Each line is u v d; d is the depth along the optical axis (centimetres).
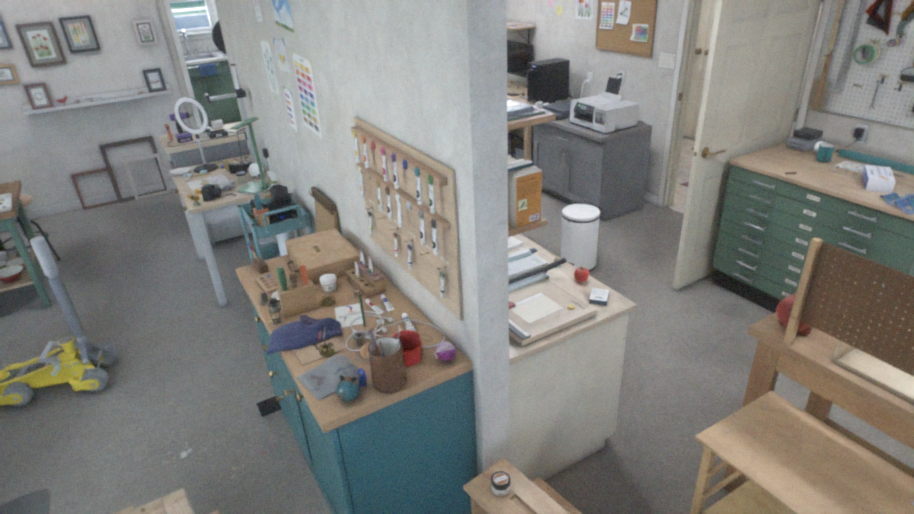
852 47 349.6
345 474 196.4
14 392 320.6
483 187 171.6
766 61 351.9
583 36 540.5
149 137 581.1
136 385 337.3
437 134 179.5
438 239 198.0
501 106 163.5
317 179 313.5
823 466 182.3
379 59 200.4
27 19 499.6
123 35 538.7
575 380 245.8
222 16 404.2
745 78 347.5
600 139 459.2
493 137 166.3
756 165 350.1
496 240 182.4
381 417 194.2
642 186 505.4
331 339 220.7
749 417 201.7
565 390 245.0
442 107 171.8
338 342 218.8
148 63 557.5
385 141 213.3
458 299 198.0
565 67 549.2
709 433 196.2
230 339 372.7
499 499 200.8
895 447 273.4
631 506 252.0
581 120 482.7
